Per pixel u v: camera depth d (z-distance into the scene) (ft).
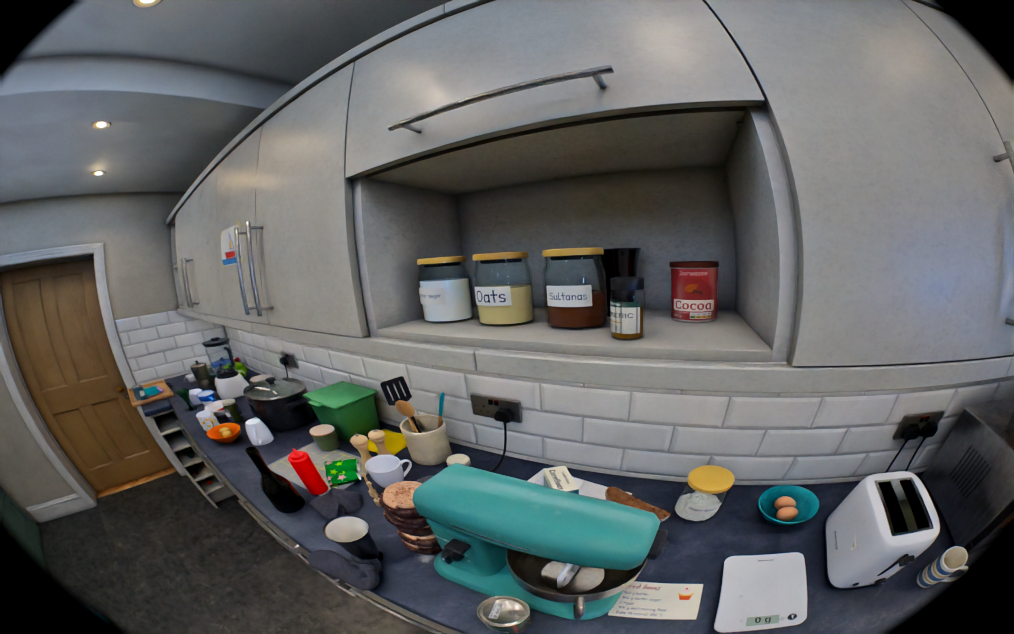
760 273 1.142
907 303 0.606
